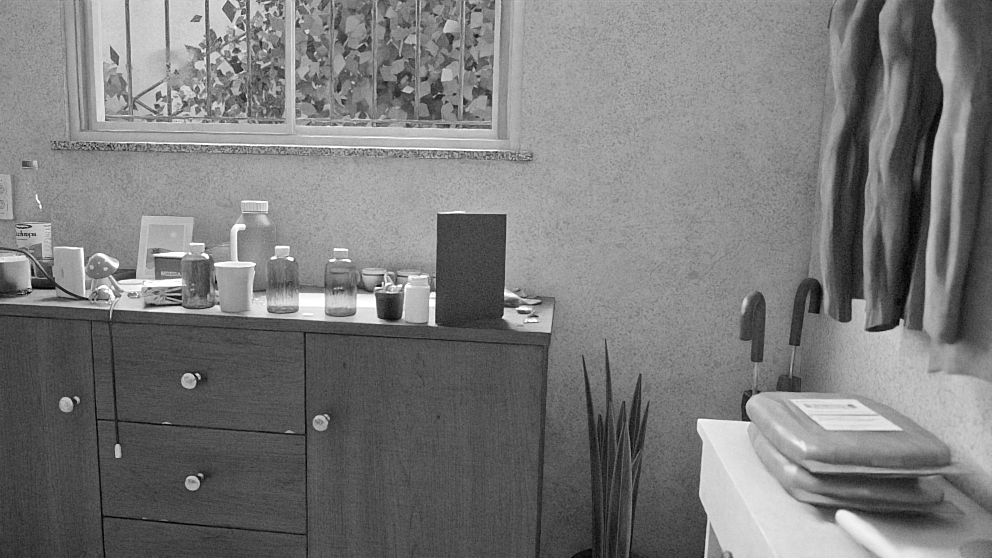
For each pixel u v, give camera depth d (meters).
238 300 1.300
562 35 1.549
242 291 1.301
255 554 1.341
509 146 1.608
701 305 1.594
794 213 1.544
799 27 1.491
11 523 1.395
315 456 1.299
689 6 1.511
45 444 1.361
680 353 1.614
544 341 1.209
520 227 1.617
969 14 0.748
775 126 1.524
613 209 1.587
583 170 1.583
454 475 1.273
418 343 1.247
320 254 1.679
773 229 1.554
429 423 1.265
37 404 1.351
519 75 1.583
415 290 1.239
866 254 0.944
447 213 1.237
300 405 1.289
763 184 1.543
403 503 1.292
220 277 1.290
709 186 1.557
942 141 0.780
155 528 1.358
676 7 1.514
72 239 1.747
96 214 1.731
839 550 0.743
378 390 1.268
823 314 1.458
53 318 1.323
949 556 0.735
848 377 1.315
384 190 1.641
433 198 1.630
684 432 1.638
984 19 0.738
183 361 1.304
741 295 1.581
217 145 1.650
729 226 1.564
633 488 1.423
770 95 1.517
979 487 0.887
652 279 1.599
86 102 1.727
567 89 1.563
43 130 1.717
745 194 1.550
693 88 1.533
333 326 1.248
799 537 0.770
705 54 1.520
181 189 1.697
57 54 1.686
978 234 0.760
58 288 1.406
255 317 1.263
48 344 1.331
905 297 0.934
